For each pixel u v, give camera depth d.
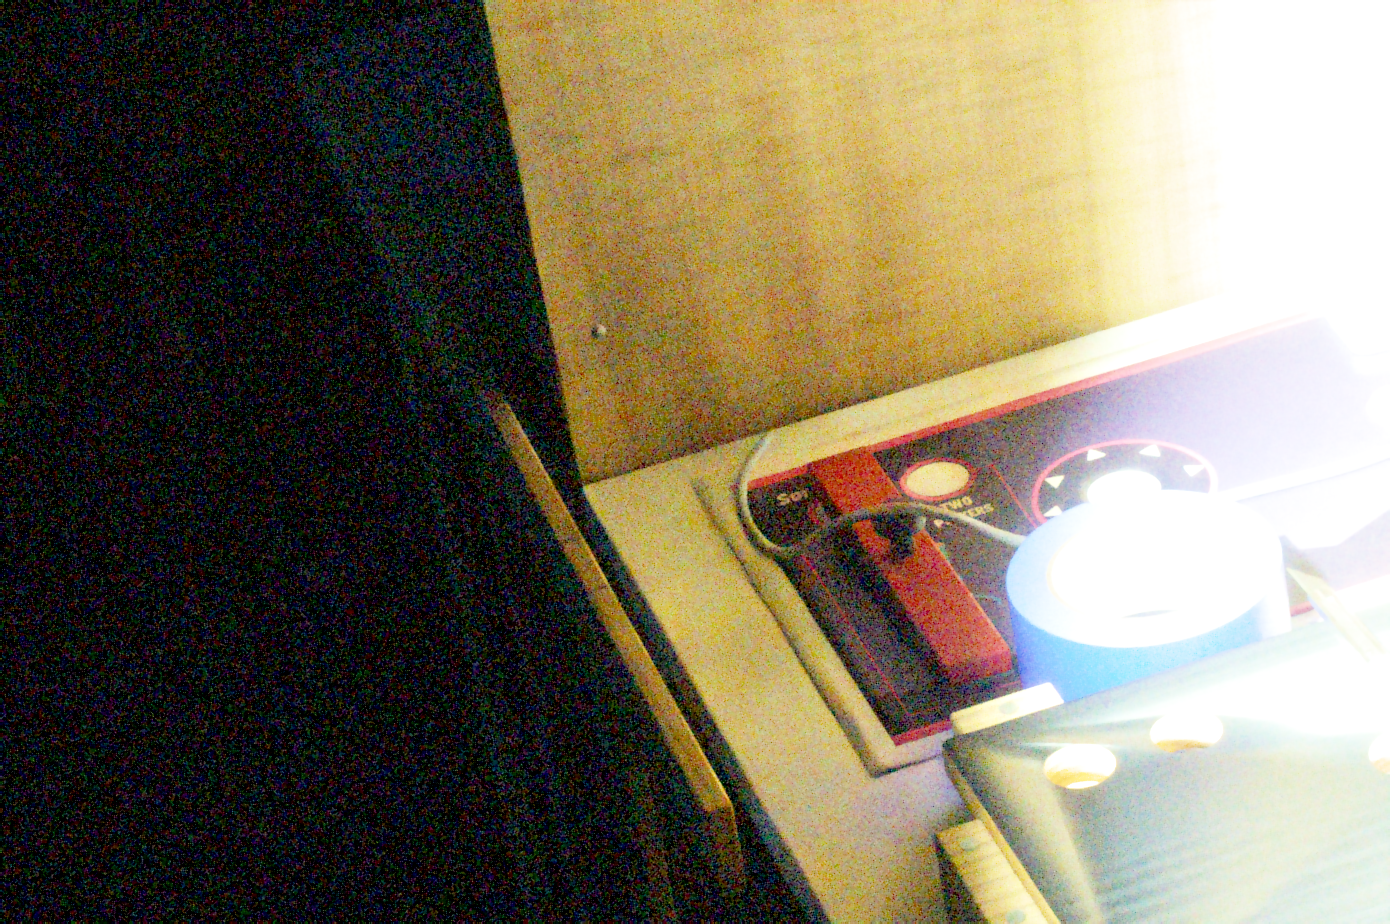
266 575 3.631
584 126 1.836
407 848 3.243
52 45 4.167
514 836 2.298
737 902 2.014
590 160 1.845
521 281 1.911
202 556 3.677
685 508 1.885
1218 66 1.918
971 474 1.868
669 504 1.890
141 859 3.289
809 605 1.797
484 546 3.613
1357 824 1.521
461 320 2.163
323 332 4.002
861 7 1.849
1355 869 1.498
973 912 1.536
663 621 1.807
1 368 3.882
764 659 1.768
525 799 2.275
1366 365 1.893
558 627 2.634
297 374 3.937
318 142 2.251
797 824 1.662
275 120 4.352
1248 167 1.949
